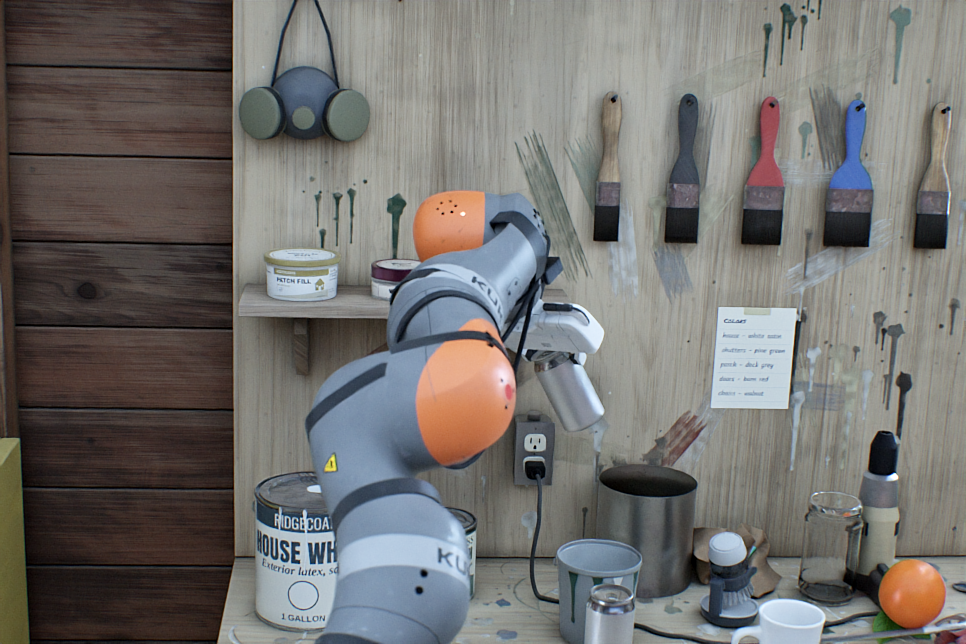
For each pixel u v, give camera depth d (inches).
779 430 92.89
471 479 91.87
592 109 87.01
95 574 95.38
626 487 92.54
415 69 85.55
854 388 92.64
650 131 87.62
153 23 87.46
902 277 91.19
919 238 89.45
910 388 93.00
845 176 88.26
